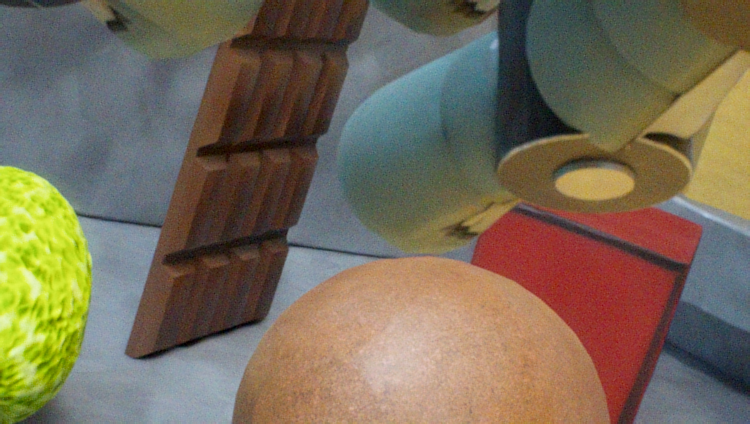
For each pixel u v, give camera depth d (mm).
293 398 254
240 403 266
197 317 387
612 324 409
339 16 405
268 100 378
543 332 267
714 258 523
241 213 389
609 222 424
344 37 408
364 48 515
